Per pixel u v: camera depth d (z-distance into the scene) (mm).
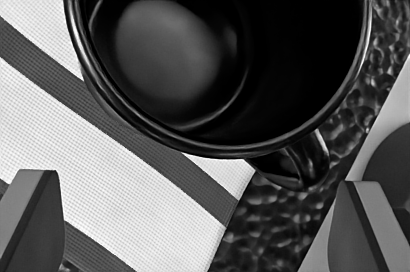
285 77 199
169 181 226
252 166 215
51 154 214
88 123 218
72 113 216
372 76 255
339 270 107
